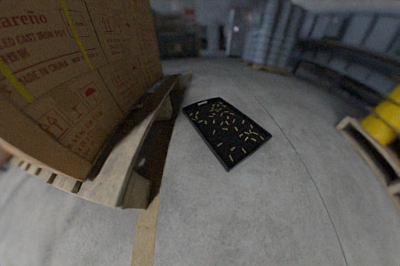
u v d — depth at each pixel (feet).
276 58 5.096
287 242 0.543
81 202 0.664
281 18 3.324
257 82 3.540
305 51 5.559
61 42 0.255
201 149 1.322
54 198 0.559
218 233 0.673
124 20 0.761
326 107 2.590
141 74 1.426
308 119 1.908
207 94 2.503
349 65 2.744
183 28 8.222
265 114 1.937
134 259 0.449
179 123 1.686
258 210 0.794
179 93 2.556
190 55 10.699
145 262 0.451
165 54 10.073
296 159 1.176
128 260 0.431
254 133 1.479
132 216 0.710
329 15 2.596
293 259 0.425
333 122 1.906
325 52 3.914
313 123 1.805
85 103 0.567
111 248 0.461
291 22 3.386
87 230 0.494
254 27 4.928
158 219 0.731
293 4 2.552
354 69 2.570
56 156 0.322
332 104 2.950
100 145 0.736
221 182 1.017
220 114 1.806
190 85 2.991
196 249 0.577
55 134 0.334
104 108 0.786
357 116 2.491
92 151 0.640
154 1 5.648
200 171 1.106
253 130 1.526
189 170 1.111
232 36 9.076
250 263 0.475
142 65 1.413
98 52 0.590
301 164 1.114
